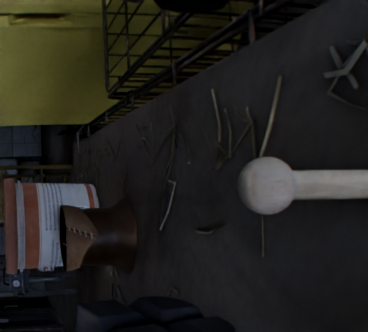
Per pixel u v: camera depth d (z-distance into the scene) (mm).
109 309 70
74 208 592
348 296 213
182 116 414
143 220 539
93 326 68
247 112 299
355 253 208
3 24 1616
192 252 403
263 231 289
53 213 754
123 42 1729
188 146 404
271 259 281
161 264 482
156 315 71
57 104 1942
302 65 241
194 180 394
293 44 247
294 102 251
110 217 580
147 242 527
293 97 252
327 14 217
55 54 1744
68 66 1810
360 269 205
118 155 640
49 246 759
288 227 263
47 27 1642
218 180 350
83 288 938
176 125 429
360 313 205
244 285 315
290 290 262
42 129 9698
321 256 234
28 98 1906
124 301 621
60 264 796
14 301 9536
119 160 635
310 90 236
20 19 1643
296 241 255
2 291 10062
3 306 9088
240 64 308
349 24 202
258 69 286
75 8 1595
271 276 282
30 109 1949
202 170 377
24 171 9780
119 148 633
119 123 628
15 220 737
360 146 202
